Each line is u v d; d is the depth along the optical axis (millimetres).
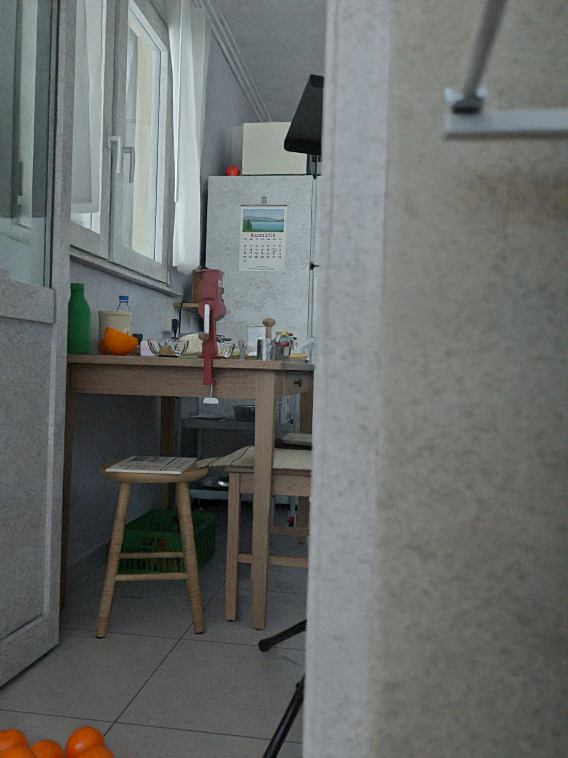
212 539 2671
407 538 617
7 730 1239
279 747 1243
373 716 622
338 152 723
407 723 618
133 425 2799
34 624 1651
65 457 2012
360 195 720
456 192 608
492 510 606
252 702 1519
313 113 1446
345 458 724
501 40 602
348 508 724
